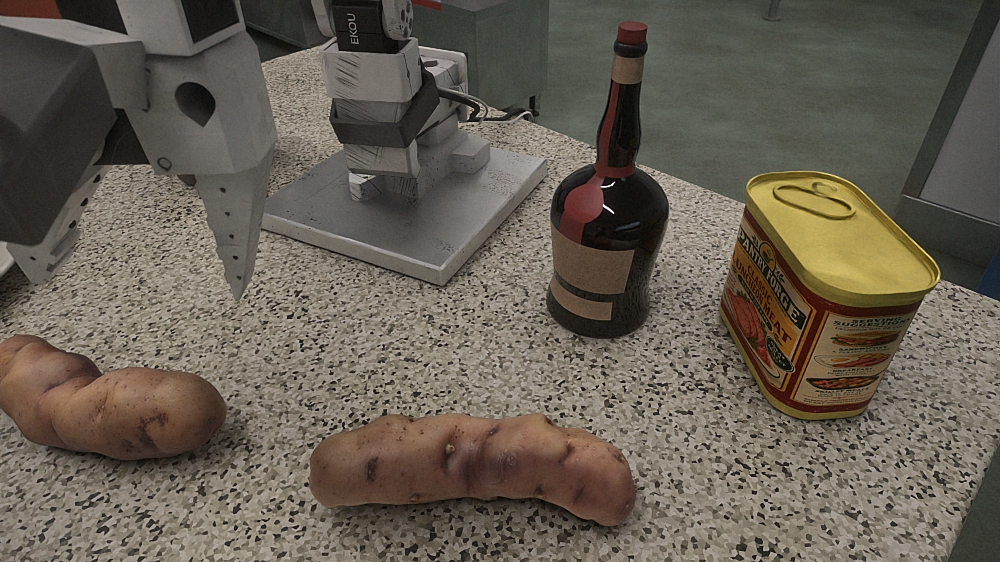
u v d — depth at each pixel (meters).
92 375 0.302
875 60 2.772
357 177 0.447
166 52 0.184
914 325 0.361
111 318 0.379
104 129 0.153
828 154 2.094
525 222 0.453
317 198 0.455
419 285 0.399
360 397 0.327
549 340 0.357
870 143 2.151
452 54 0.457
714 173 2.008
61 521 0.274
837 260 0.278
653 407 0.318
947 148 1.543
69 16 0.186
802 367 0.291
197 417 0.278
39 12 0.888
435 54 0.464
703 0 3.569
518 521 0.270
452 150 0.476
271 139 0.226
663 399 0.322
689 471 0.288
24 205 0.128
